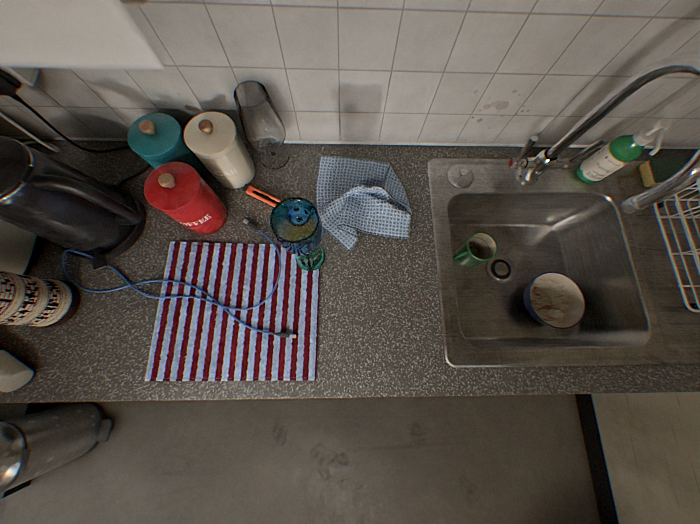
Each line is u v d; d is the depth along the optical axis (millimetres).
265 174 672
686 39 460
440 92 557
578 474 1316
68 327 566
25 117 612
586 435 1341
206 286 592
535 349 582
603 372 577
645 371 580
